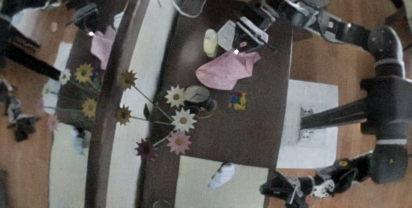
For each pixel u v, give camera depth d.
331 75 1.696
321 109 1.171
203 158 0.797
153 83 0.813
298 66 1.706
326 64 1.710
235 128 0.812
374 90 0.495
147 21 0.627
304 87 1.198
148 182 0.783
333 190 0.576
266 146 0.802
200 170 0.788
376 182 0.447
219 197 0.773
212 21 0.872
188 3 0.885
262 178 0.782
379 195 1.538
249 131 0.810
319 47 1.731
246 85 0.834
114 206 0.578
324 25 0.633
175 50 0.854
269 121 0.815
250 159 0.796
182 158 0.794
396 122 0.426
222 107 0.823
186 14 0.818
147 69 0.720
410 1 1.088
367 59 1.721
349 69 1.705
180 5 0.956
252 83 0.835
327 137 1.158
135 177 0.756
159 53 0.814
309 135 1.140
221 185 0.726
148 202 0.772
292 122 1.161
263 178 0.782
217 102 0.825
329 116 0.827
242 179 0.783
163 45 0.842
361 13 1.793
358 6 1.804
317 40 1.740
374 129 0.493
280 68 0.844
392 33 0.447
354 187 1.559
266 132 0.809
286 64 0.846
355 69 1.705
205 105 0.760
